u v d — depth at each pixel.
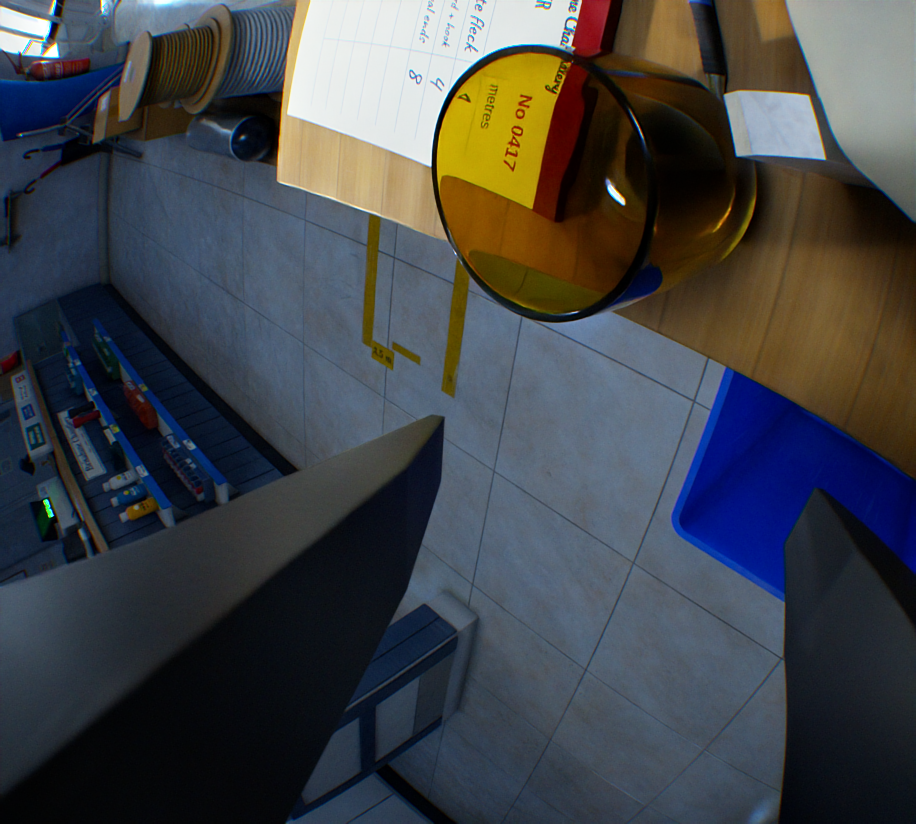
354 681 0.058
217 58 1.216
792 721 0.053
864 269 0.164
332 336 2.017
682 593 1.351
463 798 2.619
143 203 3.038
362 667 0.060
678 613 1.377
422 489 0.066
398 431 0.064
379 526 0.053
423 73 0.260
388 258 1.693
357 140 0.319
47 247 3.420
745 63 0.163
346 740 1.718
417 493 0.063
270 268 2.172
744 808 1.361
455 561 1.945
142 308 3.502
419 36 0.252
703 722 1.410
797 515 0.785
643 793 1.673
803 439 0.941
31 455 2.248
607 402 1.341
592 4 0.186
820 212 0.170
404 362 1.794
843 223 0.164
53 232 3.403
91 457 2.321
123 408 2.649
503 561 1.776
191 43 1.152
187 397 2.789
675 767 1.534
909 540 0.685
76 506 2.141
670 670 1.446
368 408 2.004
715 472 0.780
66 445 2.359
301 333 2.155
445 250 1.531
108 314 3.484
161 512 2.050
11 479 3.993
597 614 1.573
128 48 2.932
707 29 0.159
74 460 2.285
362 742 1.789
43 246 3.383
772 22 0.144
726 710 1.343
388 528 0.056
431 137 0.272
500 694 2.035
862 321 0.172
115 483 2.097
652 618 1.440
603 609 1.552
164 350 3.236
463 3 0.227
